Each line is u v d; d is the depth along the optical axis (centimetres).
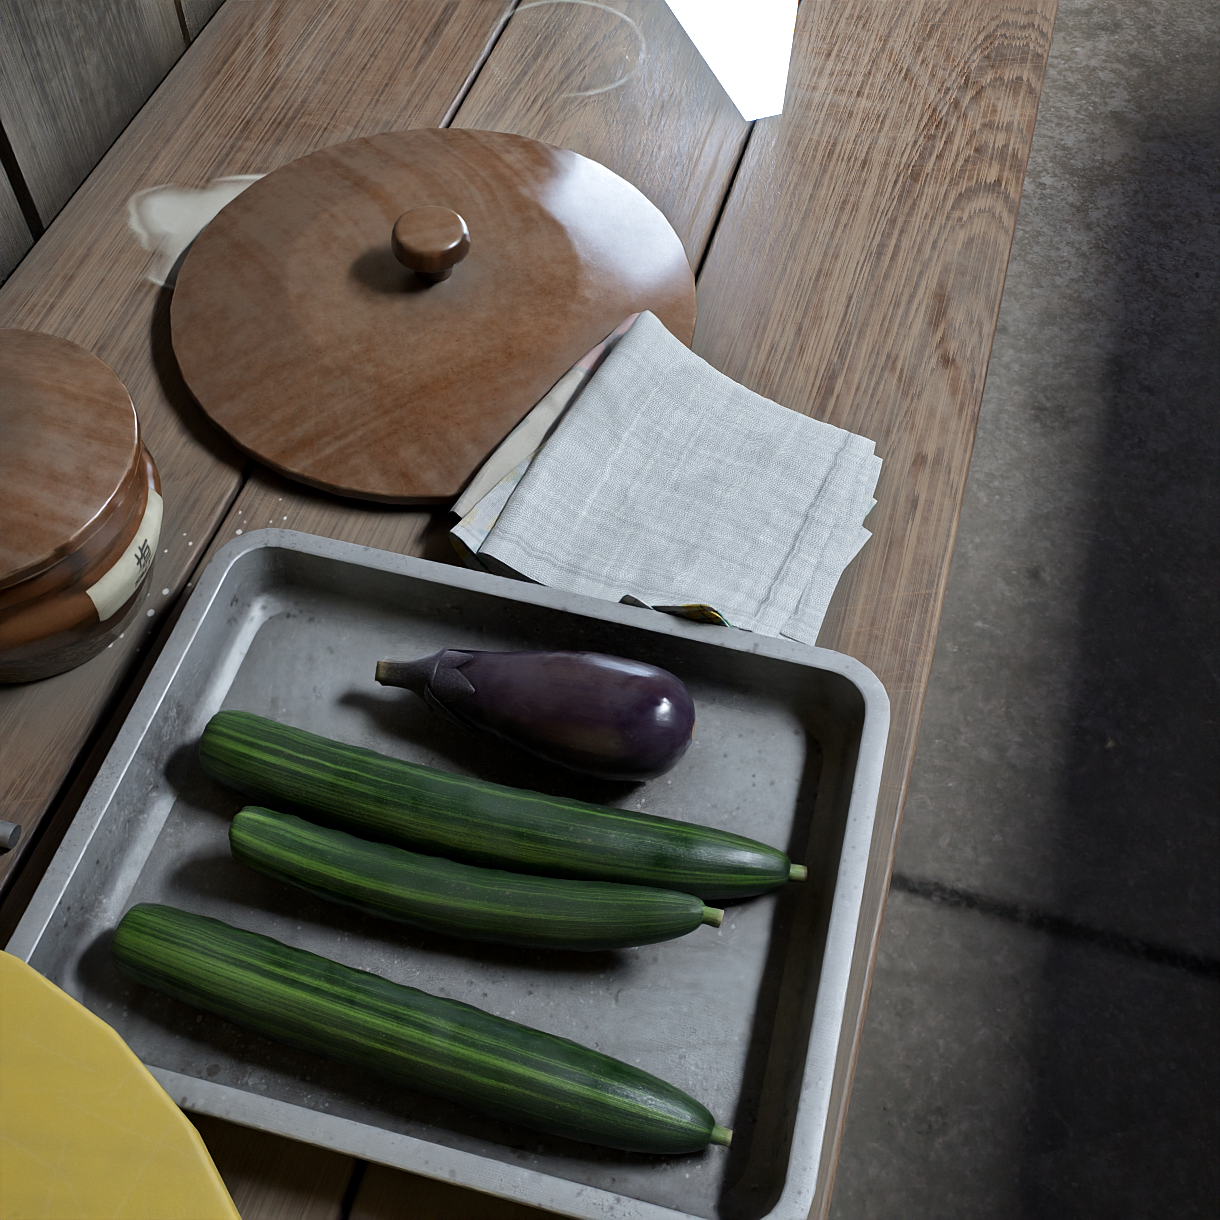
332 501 58.3
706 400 59.5
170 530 57.3
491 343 60.3
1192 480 125.3
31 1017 26.2
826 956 44.5
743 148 72.9
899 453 60.5
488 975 46.6
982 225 69.0
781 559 55.5
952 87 75.3
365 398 58.8
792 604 54.3
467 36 77.0
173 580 55.9
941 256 67.7
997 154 72.1
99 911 47.2
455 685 49.3
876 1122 93.1
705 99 74.2
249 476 59.1
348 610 54.6
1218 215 145.7
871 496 58.0
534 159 68.5
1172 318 137.0
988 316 65.4
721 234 68.3
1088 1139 92.8
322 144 71.5
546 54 76.2
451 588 52.6
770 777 51.0
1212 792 107.6
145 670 53.5
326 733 51.6
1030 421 128.9
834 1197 90.4
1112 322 136.5
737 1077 44.8
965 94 74.9
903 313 65.4
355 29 77.1
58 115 67.6
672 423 58.6
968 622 116.0
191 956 44.0
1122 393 131.1
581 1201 40.2
